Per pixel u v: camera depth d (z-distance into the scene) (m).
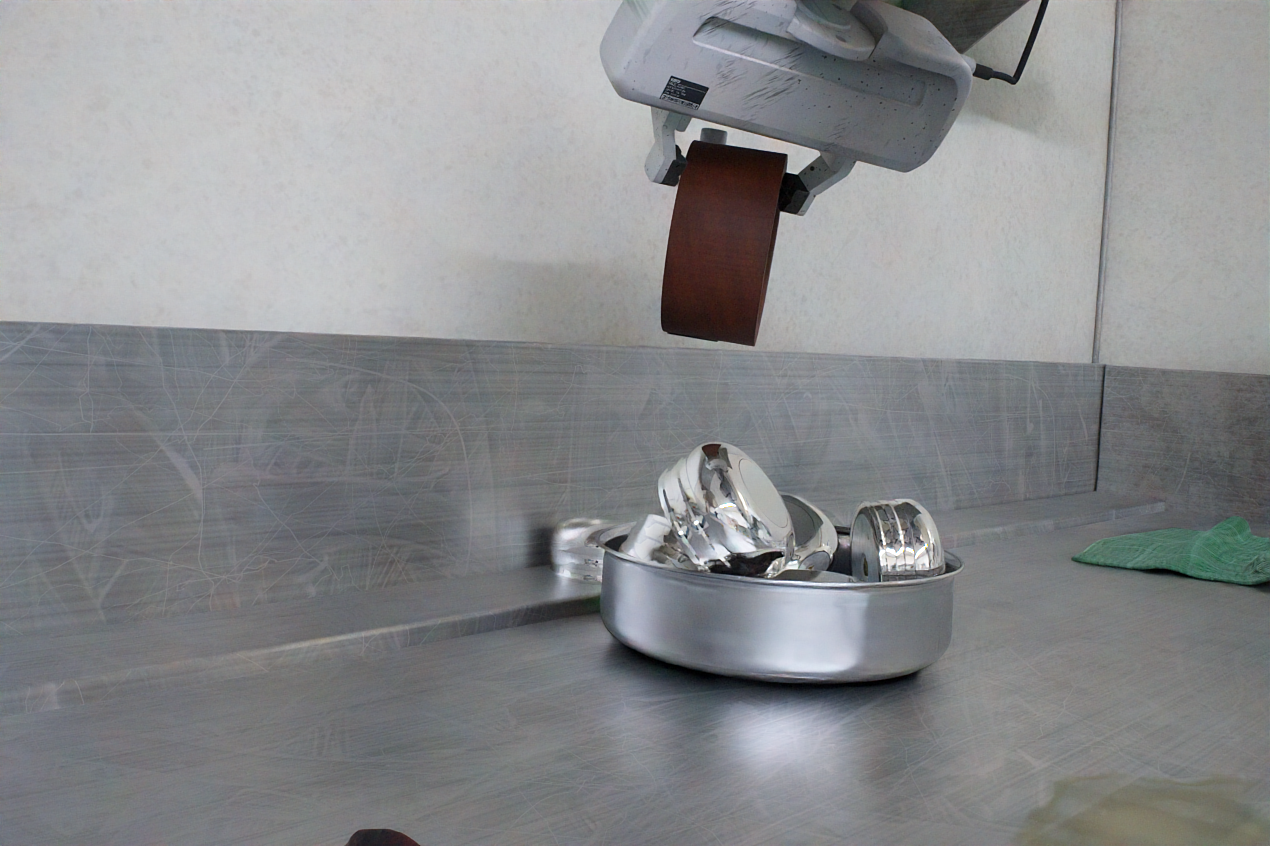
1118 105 1.486
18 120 0.602
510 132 0.826
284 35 0.702
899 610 0.621
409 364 0.754
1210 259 1.417
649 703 0.588
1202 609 0.876
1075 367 1.424
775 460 1.028
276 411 0.693
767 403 1.014
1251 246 1.387
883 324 1.170
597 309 0.897
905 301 1.194
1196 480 1.409
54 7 0.610
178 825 0.421
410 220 0.774
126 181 0.644
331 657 0.634
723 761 0.514
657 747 0.527
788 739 0.546
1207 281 1.420
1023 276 1.362
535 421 0.832
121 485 0.633
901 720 0.583
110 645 0.595
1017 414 1.330
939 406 1.212
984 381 1.273
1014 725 0.584
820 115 0.675
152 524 0.646
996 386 1.292
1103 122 1.478
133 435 0.635
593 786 0.478
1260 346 1.382
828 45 0.631
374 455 0.742
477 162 0.808
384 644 0.657
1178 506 1.423
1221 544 1.123
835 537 0.741
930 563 0.664
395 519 0.756
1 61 0.594
